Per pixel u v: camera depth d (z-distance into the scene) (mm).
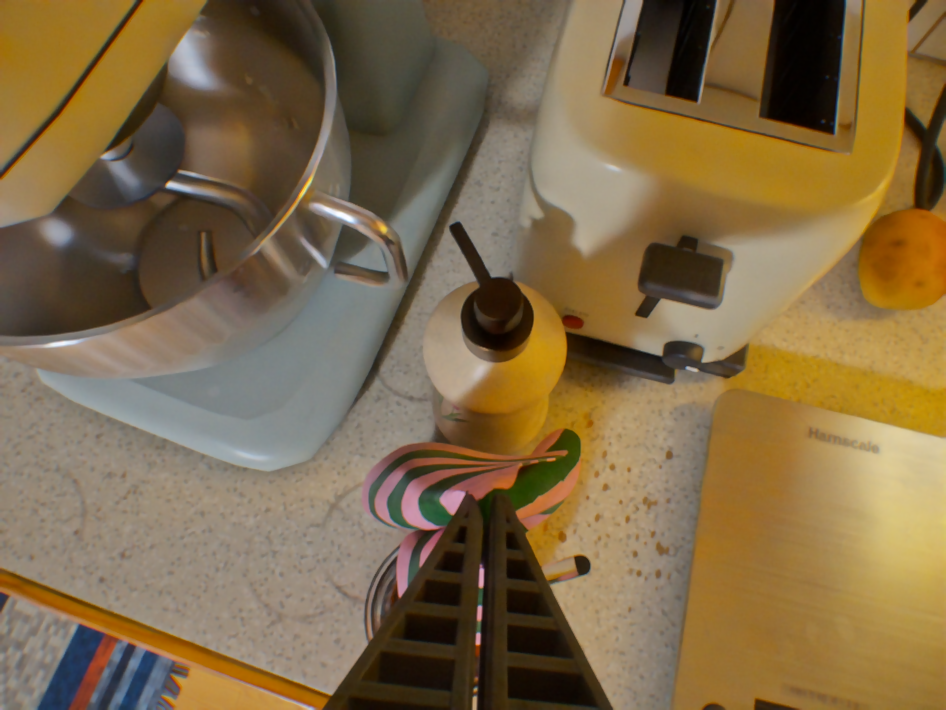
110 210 371
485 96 463
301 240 258
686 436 400
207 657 354
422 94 438
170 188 294
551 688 118
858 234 258
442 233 444
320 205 250
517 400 277
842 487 367
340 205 250
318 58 290
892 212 456
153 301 373
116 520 377
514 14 510
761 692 331
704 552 354
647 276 257
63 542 372
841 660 337
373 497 289
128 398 368
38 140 171
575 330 387
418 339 418
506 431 343
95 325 341
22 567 367
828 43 285
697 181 246
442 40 459
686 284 255
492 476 171
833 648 339
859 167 248
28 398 400
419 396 405
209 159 386
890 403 409
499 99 482
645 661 357
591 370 413
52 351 229
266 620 361
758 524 359
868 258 412
